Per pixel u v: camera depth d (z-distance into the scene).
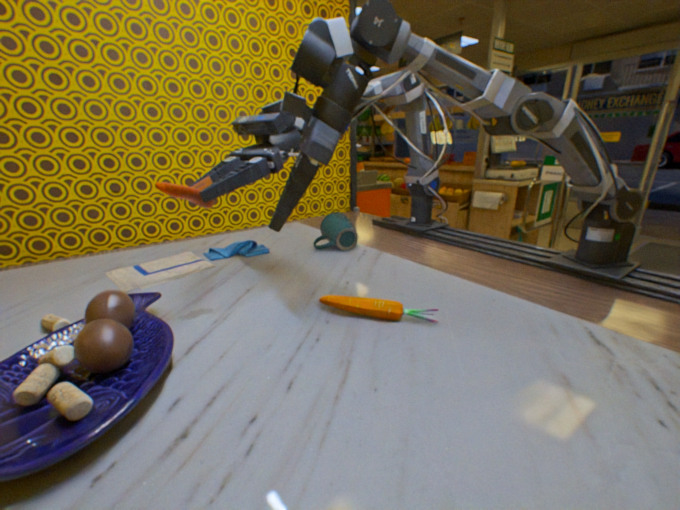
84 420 0.326
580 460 0.289
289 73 1.089
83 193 0.859
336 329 0.502
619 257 0.661
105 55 0.812
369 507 0.255
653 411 0.340
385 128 4.225
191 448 0.309
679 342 0.454
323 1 1.090
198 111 0.963
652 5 3.127
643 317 0.519
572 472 0.279
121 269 0.747
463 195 3.164
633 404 0.349
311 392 0.376
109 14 0.796
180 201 1.000
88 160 0.847
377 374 0.403
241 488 0.272
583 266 0.660
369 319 0.529
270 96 1.073
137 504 0.261
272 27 1.020
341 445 0.309
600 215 0.641
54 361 0.372
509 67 2.869
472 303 0.574
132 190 0.920
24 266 0.807
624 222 0.629
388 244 0.923
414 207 1.005
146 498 0.265
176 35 0.884
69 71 0.783
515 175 2.887
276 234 1.049
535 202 3.297
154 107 0.899
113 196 0.899
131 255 0.872
